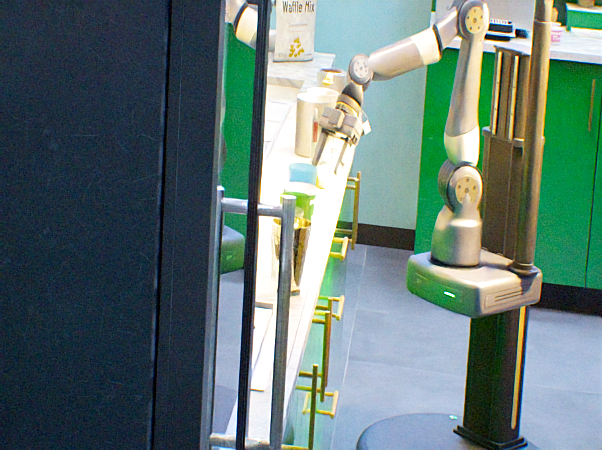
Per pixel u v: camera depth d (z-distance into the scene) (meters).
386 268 7.468
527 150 4.554
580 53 6.859
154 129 2.001
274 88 6.059
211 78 1.984
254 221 2.576
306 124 4.712
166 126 2.018
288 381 3.085
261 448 2.634
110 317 2.048
